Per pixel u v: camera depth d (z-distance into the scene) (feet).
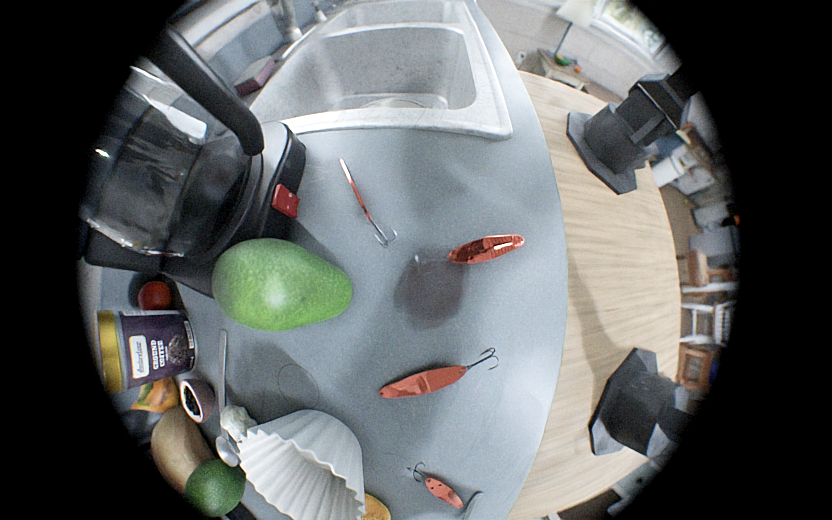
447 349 0.432
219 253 0.362
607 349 0.540
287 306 0.280
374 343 0.443
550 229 0.479
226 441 0.332
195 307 0.482
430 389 0.387
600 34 1.541
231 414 0.331
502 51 0.712
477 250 0.464
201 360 0.436
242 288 0.234
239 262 0.241
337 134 0.586
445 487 0.317
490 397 0.396
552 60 2.493
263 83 0.730
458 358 0.425
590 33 1.680
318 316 0.347
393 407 0.404
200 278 0.360
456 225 0.495
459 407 0.395
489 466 0.339
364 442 0.380
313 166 0.562
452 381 0.381
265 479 0.224
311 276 0.325
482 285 0.460
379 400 0.410
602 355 0.538
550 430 0.488
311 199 0.535
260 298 0.248
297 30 0.780
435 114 0.574
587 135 0.710
